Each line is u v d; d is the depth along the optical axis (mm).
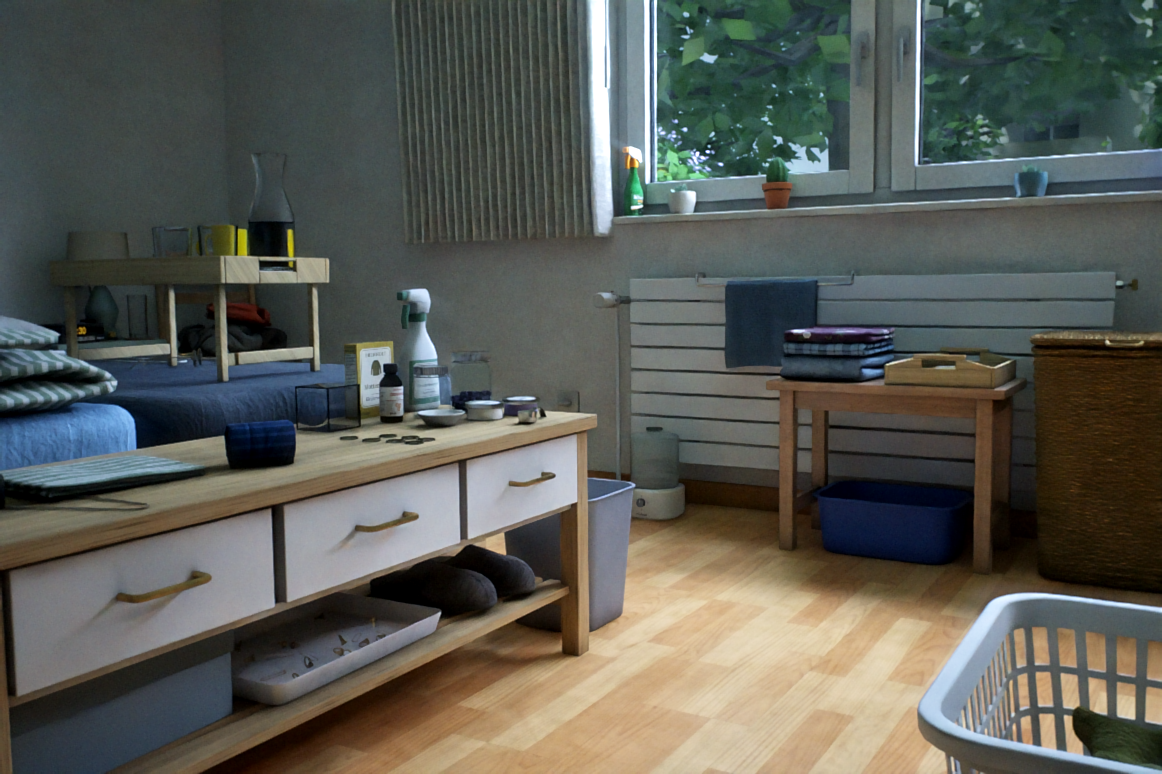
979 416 2535
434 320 3928
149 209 4116
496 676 1924
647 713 1751
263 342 4023
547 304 3669
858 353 2681
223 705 1412
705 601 2365
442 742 1648
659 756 1591
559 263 3631
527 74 3550
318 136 4152
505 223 3667
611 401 3568
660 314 3362
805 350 2747
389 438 1723
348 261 4122
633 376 3429
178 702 1346
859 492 2960
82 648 1120
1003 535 2778
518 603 1908
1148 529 2378
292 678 1545
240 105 4359
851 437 3077
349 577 1466
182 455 1569
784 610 2294
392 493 1537
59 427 1595
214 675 1397
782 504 2807
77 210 3857
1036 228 2854
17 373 1555
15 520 1137
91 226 3907
